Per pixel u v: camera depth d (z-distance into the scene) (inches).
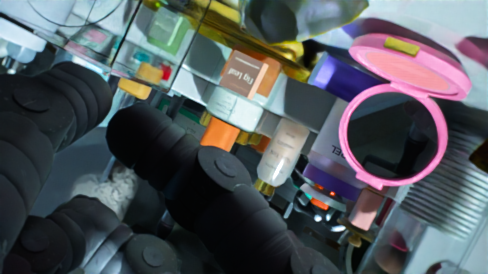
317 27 6.57
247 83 14.67
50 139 3.24
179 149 4.08
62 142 3.61
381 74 10.42
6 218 2.54
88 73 4.04
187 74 21.59
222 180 4.02
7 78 3.32
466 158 13.55
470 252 19.28
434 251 19.53
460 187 13.37
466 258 19.30
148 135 4.04
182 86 21.62
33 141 3.00
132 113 4.11
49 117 3.27
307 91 17.52
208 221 3.94
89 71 4.09
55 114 3.33
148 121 4.09
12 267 3.81
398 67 9.30
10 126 2.94
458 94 8.96
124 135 4.04
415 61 8.12
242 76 14.73
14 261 3.86
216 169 4.10
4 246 2.55
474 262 19.25
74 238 4.47
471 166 13.41
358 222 18.31
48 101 3.37
